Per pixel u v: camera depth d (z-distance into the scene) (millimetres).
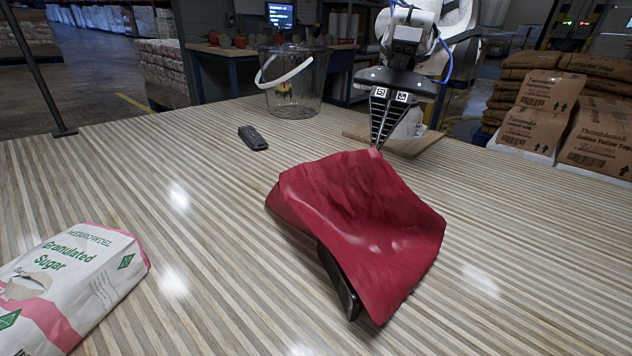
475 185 687
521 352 335
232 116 1077
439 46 528
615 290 423
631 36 6531
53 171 657
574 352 338
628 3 6384
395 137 892
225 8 2536
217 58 2164
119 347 320
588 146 1179
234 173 687
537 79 1403
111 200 567
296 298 387
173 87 2905
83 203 554
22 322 264
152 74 3162
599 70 2135
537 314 381
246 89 3040
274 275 419
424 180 698
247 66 2942
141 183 628
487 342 344
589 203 637
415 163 782
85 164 693
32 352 268
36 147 765
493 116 2703
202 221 522
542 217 581
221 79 2767
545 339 351
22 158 706
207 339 332
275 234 499
